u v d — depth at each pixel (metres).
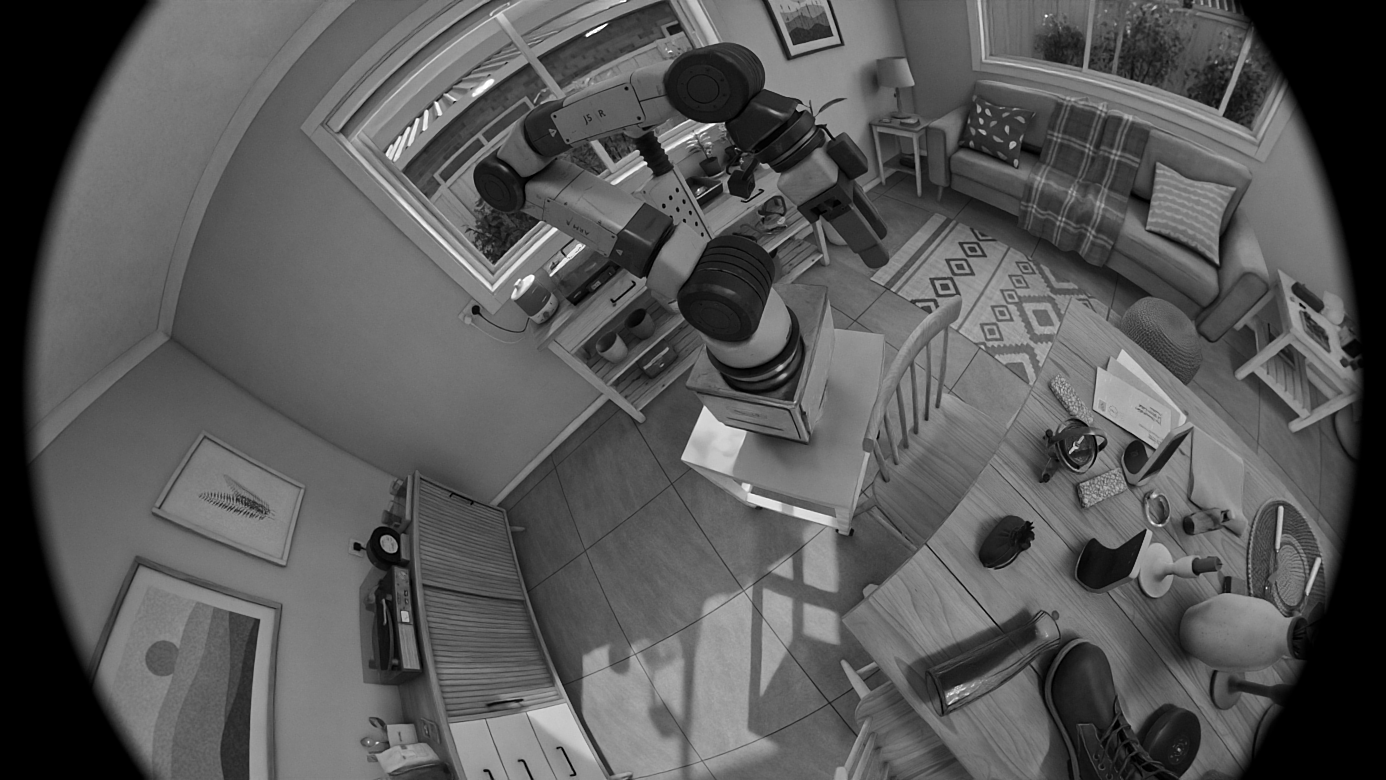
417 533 0.973
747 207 1.283
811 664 0.851
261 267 0.458
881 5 0.893
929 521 0.613
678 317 1.506
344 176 0.557
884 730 0.379
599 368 1.576
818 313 0.541
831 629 0.898
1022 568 0.275
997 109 0.863
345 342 0.899
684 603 1.182
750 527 1.248
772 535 1.193
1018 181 0.924
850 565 0.998
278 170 0.340
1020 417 0.382
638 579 1.320
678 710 0.910
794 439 0.629
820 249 1.672
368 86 0.411
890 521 1.010
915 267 1.468
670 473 1.538
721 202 1.195
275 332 0.615
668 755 0.786
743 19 0.864
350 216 0.662
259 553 0.378
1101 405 0.279
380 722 0.360
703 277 0.399
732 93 0.177
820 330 0.549
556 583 1.472
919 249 1.509
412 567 0.855
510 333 1.415
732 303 0.397
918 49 1.108
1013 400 0.932
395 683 0.532
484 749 0.472
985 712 0.185
